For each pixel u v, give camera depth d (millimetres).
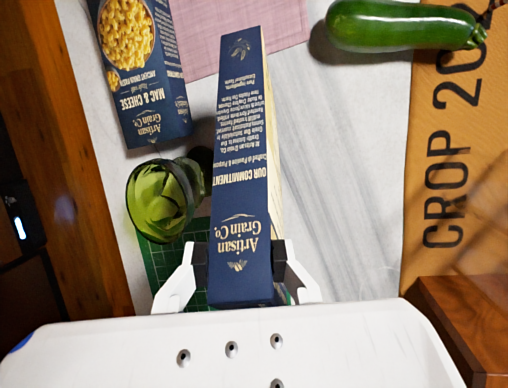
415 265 412
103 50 348
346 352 108
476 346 296
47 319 1809
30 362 97
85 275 1910
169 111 351
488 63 330
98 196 1719
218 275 157
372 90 357
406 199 387
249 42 231
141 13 323
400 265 417
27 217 1724
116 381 95
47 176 1733
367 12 293
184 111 373
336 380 101
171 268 477
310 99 371
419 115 355
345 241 420
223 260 160
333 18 302
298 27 347
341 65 355
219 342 107
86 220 1782
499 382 270
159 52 332
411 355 110
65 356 99
